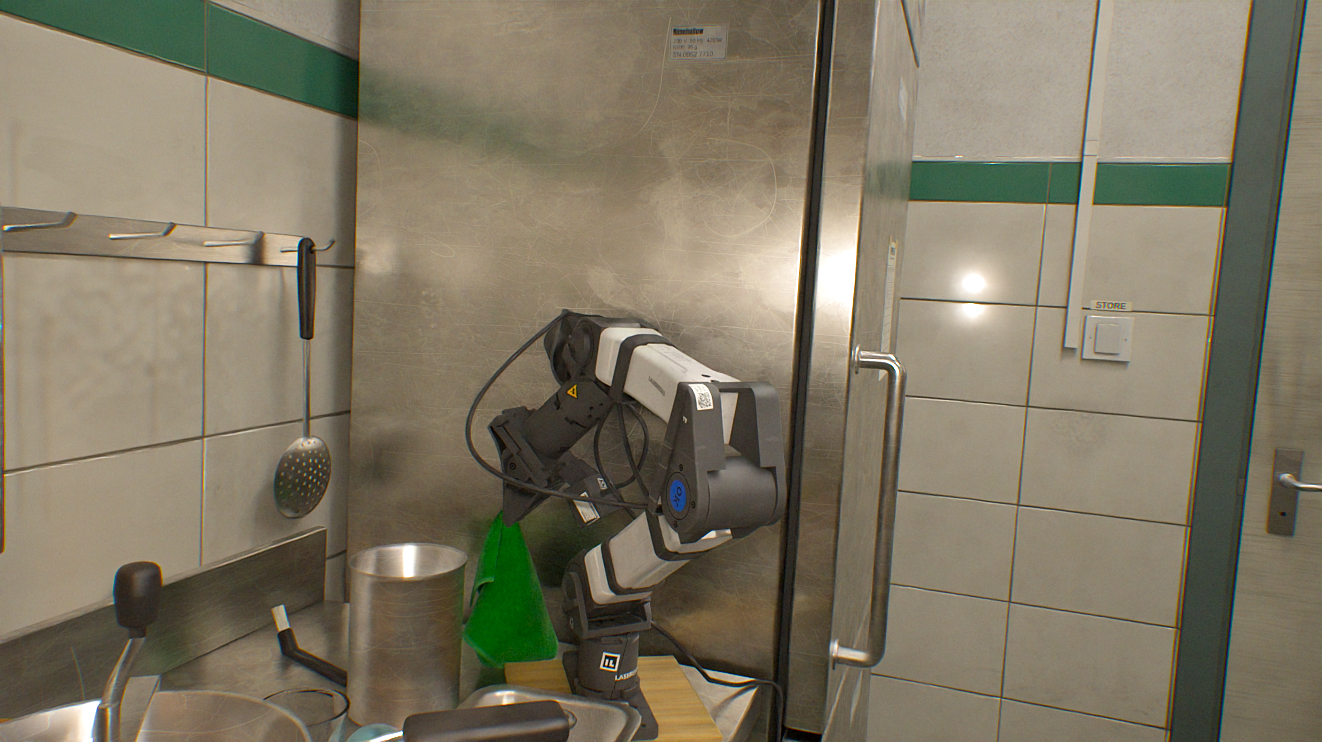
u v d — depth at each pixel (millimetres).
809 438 1083
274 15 1148
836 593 1108
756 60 1069
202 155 1051
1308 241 1739
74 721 611
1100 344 1844
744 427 814
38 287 884
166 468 1040
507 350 1192
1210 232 1786
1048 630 1924
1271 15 1722
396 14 1207
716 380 818
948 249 1932
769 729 1122
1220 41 1767
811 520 1088
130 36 955
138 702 600
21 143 858
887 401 1098
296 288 1212
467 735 585
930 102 1930
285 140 1172
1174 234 1804
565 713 629
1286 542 1784
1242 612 1814
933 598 1990
